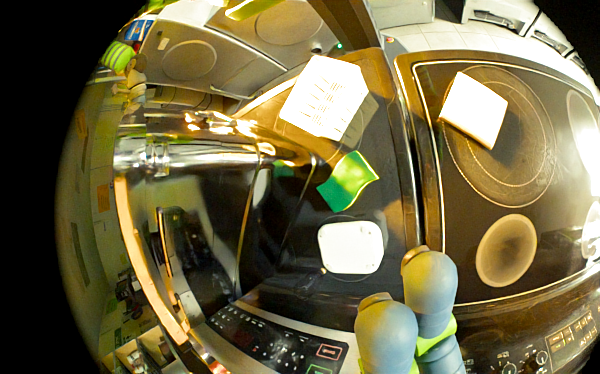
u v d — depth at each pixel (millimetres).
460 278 293
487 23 447
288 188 307
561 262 169
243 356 242
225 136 179
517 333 160
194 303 206
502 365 115
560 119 115
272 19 582
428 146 271
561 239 169
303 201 384
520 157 200
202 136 138
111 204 1948
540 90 125
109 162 1711
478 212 259
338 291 411
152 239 109
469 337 240
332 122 263
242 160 187
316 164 344
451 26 641
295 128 363
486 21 439
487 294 271
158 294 122
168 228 126
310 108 322
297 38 841
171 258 141
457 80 199
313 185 375
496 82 180
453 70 212
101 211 1553
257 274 378
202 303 227
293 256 442
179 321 168
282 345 269
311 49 991
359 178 308
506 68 154
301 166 305
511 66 145
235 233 242
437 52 210
